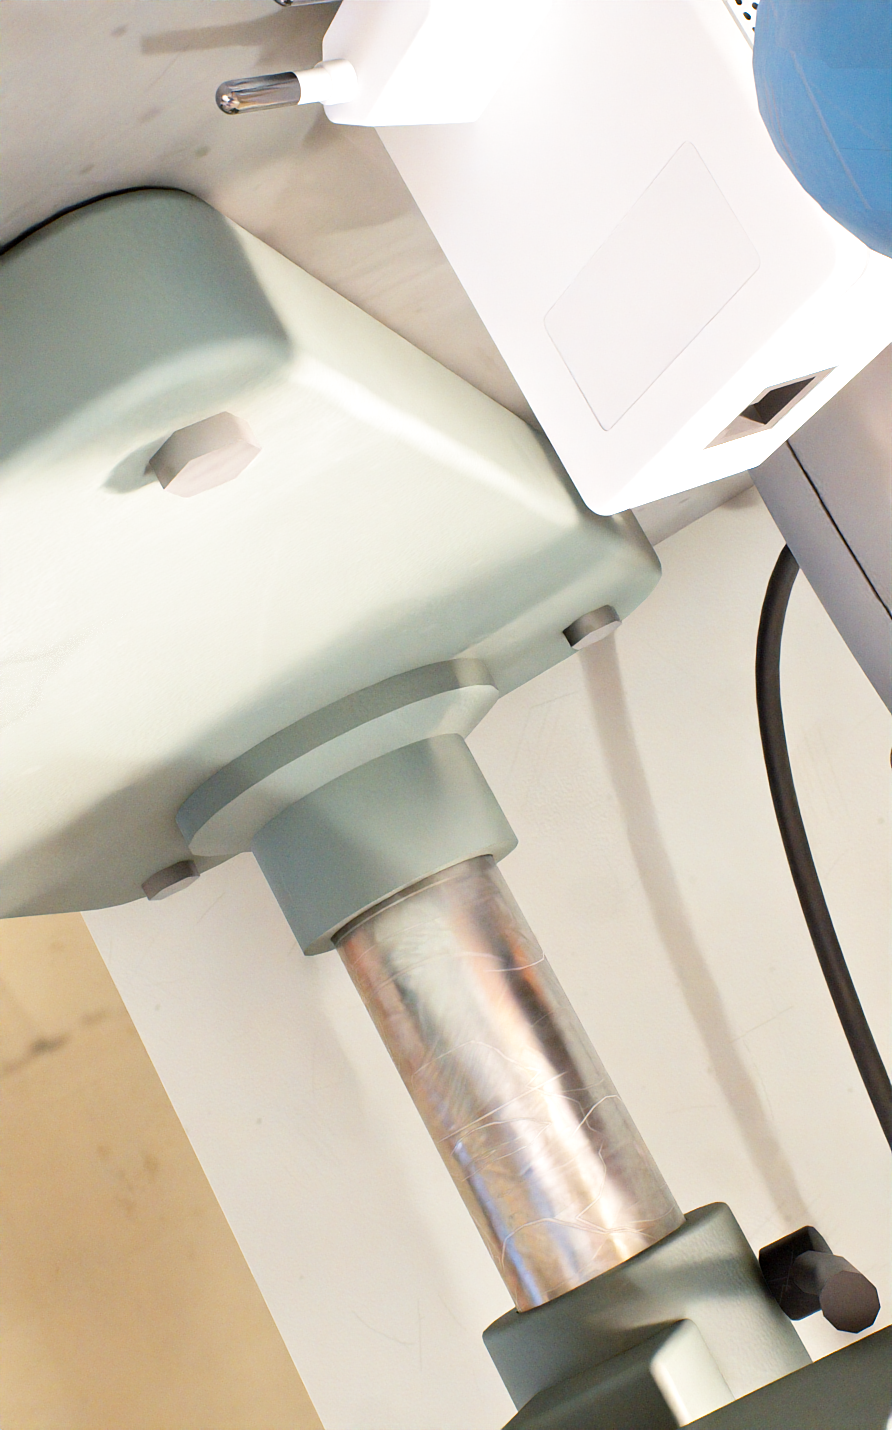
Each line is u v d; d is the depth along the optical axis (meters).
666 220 0.247
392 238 0.346
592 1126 0.492
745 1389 0.468
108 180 0.285
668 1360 0.439
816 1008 0.620
